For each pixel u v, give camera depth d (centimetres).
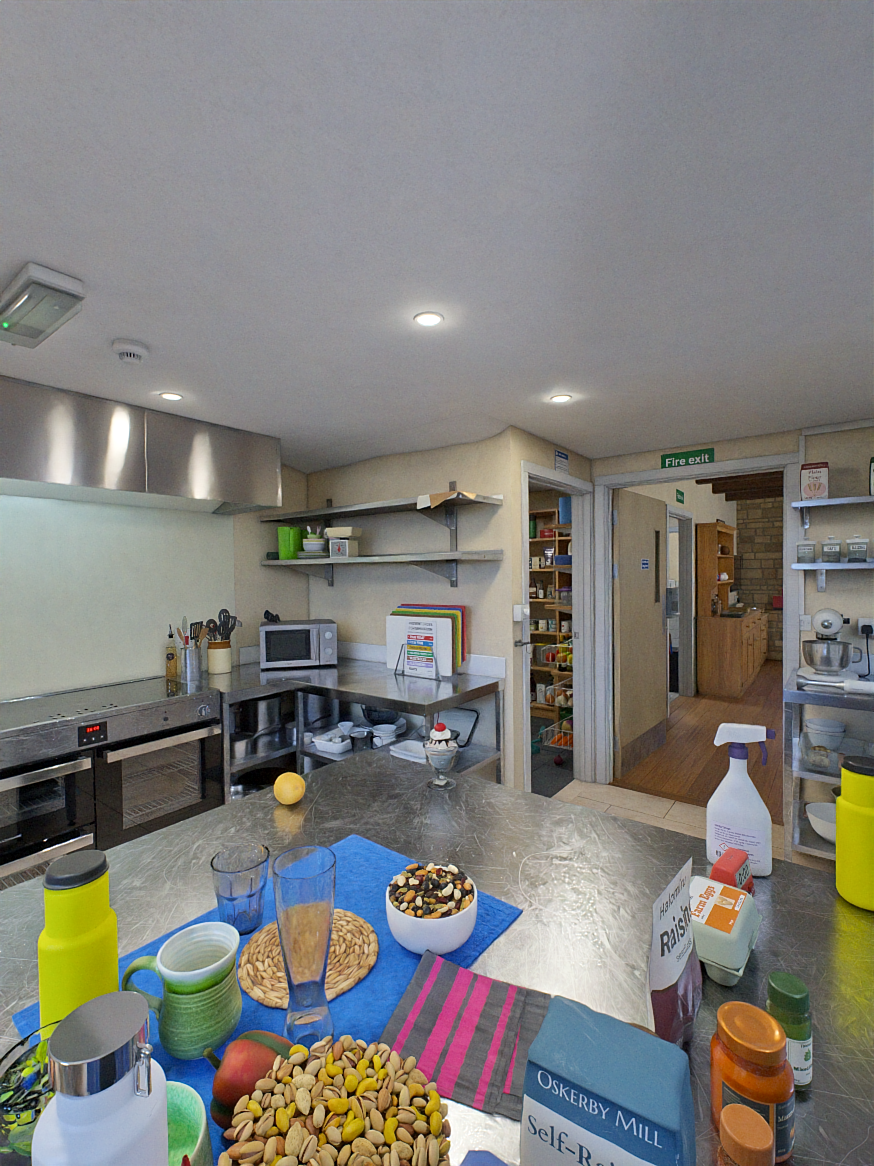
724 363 195.8
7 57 76.9
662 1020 60.3
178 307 149.4
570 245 123.3
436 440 292.7
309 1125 45.7
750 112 88.0
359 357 185.8
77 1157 31.2
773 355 189.0
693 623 610.7
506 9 71.3
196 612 309.5
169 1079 58.9
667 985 60.3
